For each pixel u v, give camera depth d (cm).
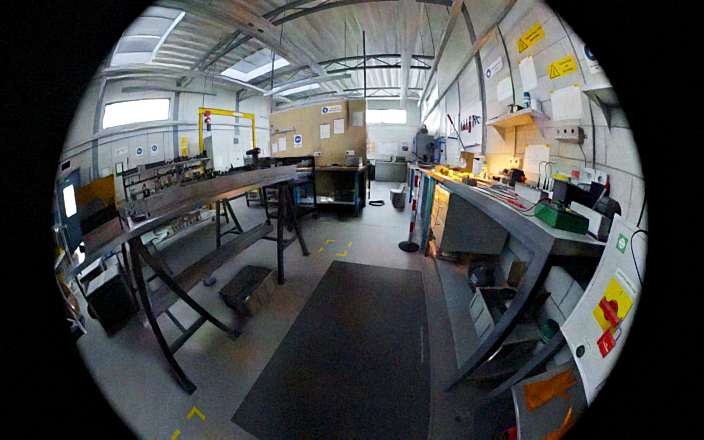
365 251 194.8
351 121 300.9
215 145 374.5
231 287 115.6
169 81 182.5
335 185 361.0
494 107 114.2
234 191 79.8
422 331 95.1
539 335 39.5
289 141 347.8
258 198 372.5
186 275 84.9
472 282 103.1
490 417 26.4
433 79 343.8
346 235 234.6
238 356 73.5
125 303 59.1
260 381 62.1
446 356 75.4
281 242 138.2
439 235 128.9
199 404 36.2
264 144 651.7
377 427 43.8
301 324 103.0
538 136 64.1
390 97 532.9
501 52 64.9
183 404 30.5
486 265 93.3
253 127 485.3
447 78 236.6
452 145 270.4
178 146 296.0
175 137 277.8
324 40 253.9
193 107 298.2
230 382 56.5
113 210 23.3
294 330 98.0
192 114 304.7
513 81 70.0
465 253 145.4
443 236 121.0
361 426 44.8
